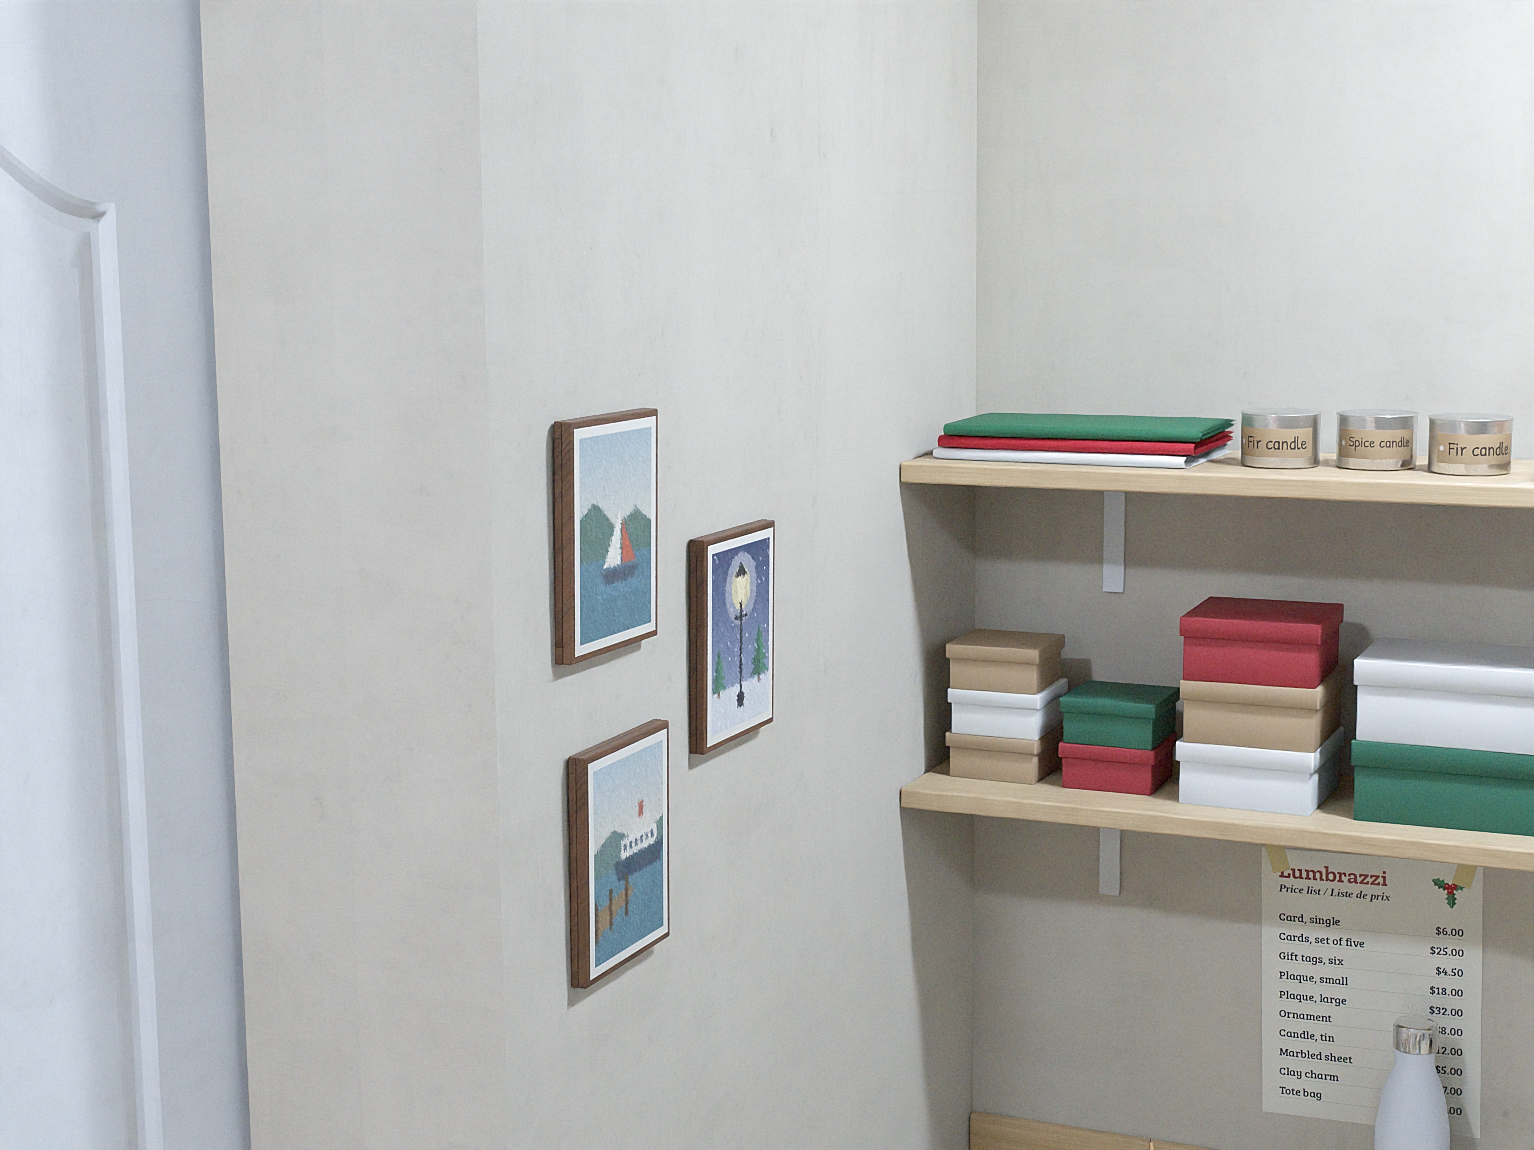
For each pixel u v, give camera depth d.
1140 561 2.390
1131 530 2.389
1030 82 2.366
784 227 1.976
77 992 1.591
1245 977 2.406
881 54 2.151
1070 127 2.355
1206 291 2.322
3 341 1.497
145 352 1.601
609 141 1.689
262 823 1.685
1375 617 2.299
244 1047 1.735
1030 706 2.286
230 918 1.713
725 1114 1.966
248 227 1.616
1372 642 2.303
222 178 1.619
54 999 1.574
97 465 1.579
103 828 1.601
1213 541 2.355
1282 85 2.263
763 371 1.953
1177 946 2.432
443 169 1.545
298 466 1.627
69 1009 1.586
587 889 1.692
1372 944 2.345
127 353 1.587
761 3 1.910
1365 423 2.127
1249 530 2.338
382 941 1.656
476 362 1.556
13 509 1.514
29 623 1.532
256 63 1.594
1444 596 2.268
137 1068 1.654
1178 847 2.416
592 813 1.690
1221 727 2.195
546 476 1.633
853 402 2.136
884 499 2.219
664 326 1.784
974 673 2.307
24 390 1.515
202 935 1.689
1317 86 2.249
